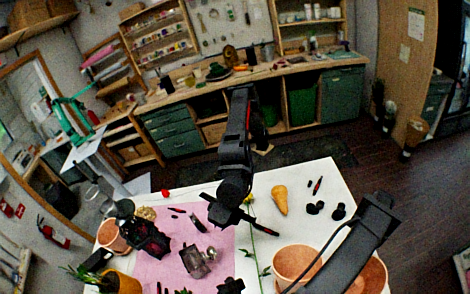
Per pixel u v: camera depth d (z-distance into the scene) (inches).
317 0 65.03
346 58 63.39
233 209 18.85
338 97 75.29
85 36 64.80
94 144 59.48
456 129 58.22
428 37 33.92
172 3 63.50
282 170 33.03
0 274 14.73
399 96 61.47
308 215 25.84
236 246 25.10
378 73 71.19
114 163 92.41
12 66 29.31
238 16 70.25
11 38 21.55
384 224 9.52
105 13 59.94
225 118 87.24
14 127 73.96
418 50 41.53
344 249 9.15
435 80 41.64
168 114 76.19
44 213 44.02
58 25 49.16
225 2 65.42
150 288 22.26
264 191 30.80
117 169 93.30
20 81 65.81
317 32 76.24
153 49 77.14
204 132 88.52
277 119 91.73
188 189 34.94
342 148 77.19
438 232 38.77
